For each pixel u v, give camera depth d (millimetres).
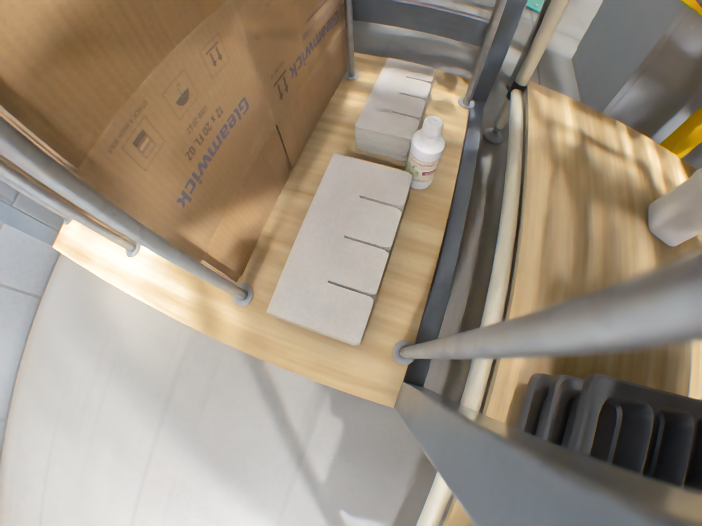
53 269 609
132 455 466
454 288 563
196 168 273
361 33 844
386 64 513
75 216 330
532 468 74
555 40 857
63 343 543
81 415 488
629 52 471
